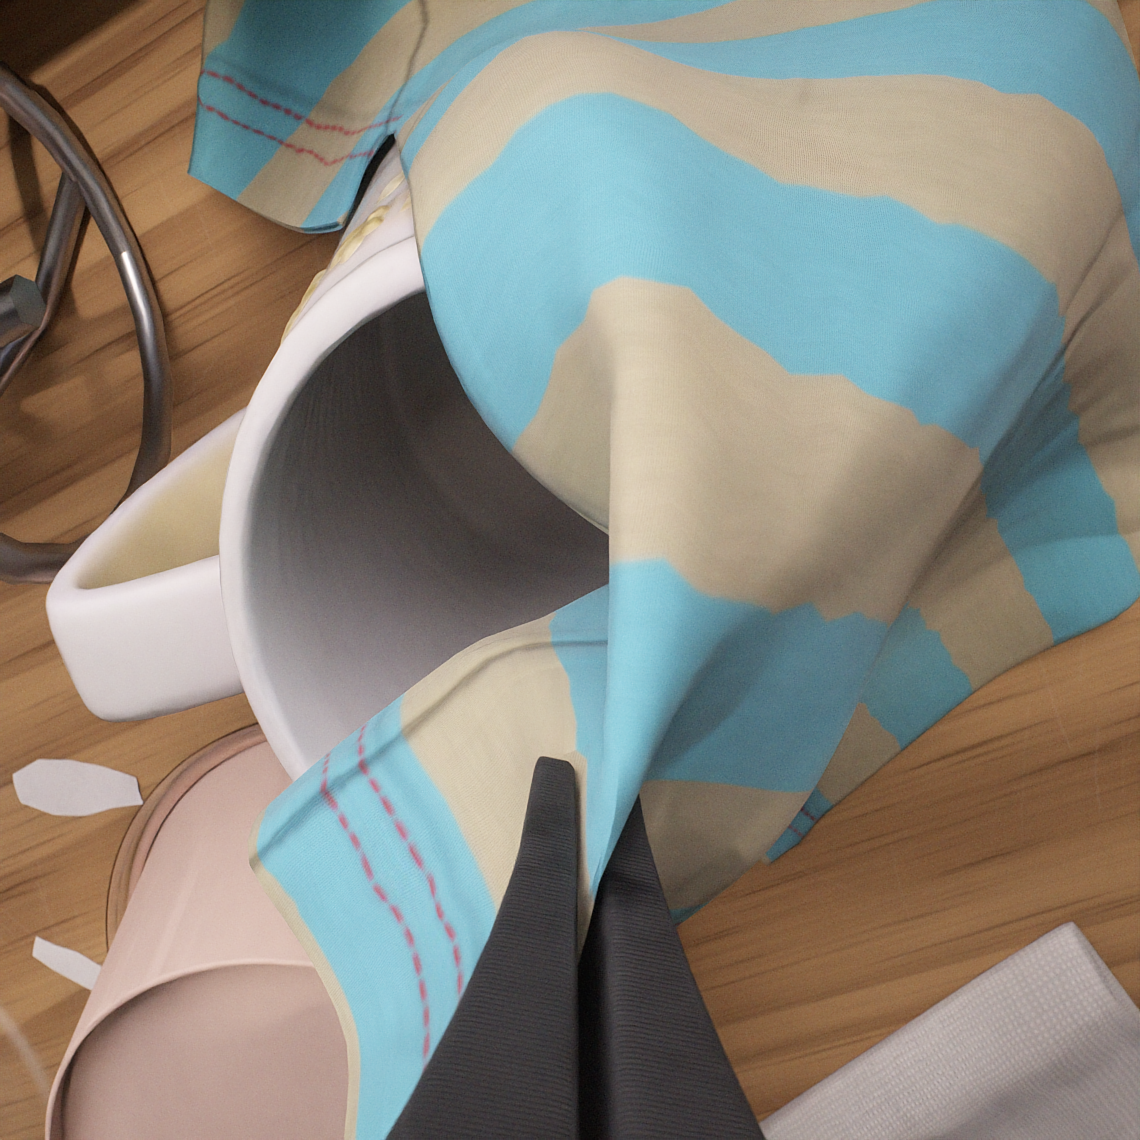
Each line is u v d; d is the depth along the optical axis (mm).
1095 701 242
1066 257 137
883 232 114
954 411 118
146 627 145
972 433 125
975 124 126
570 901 83
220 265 217
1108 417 194
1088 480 204
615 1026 74
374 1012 110
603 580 217
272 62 197
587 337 98
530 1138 65
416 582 189
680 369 91
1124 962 273
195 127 205
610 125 101
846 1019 289
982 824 259
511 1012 73
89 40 201
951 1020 278
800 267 107
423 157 118
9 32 202
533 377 106
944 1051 279
